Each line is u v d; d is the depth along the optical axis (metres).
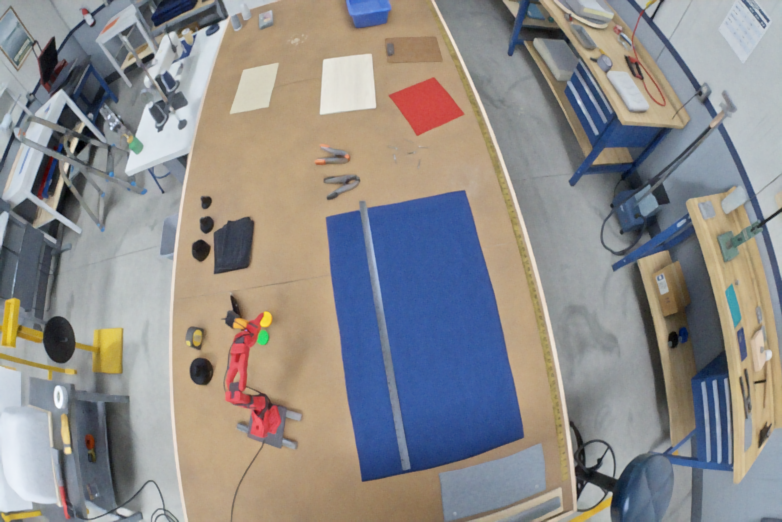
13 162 1.446
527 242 1.134
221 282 1.113
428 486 0.856
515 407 0.930
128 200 2.229
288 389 0.978
